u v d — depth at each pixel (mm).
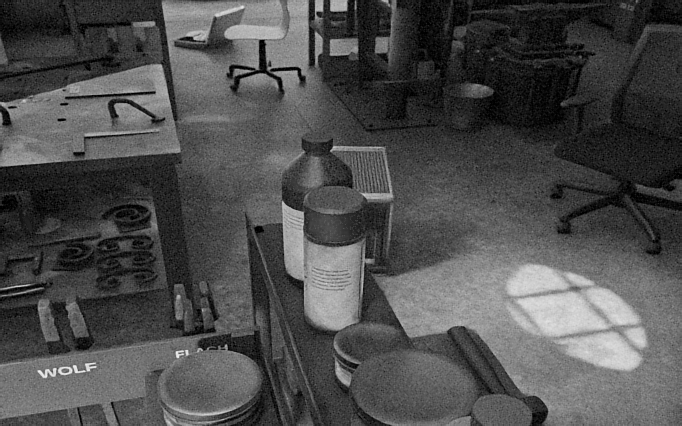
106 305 2611
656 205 3228
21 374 758
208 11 6876
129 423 2096
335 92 4767
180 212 2232
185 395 699
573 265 2924
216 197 3397
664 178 2787
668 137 3190
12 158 2017
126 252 2581
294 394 1122
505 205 3387
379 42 5987
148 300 2644
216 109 4468
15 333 2456
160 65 2840
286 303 859
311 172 787
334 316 788
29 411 794
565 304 2678
